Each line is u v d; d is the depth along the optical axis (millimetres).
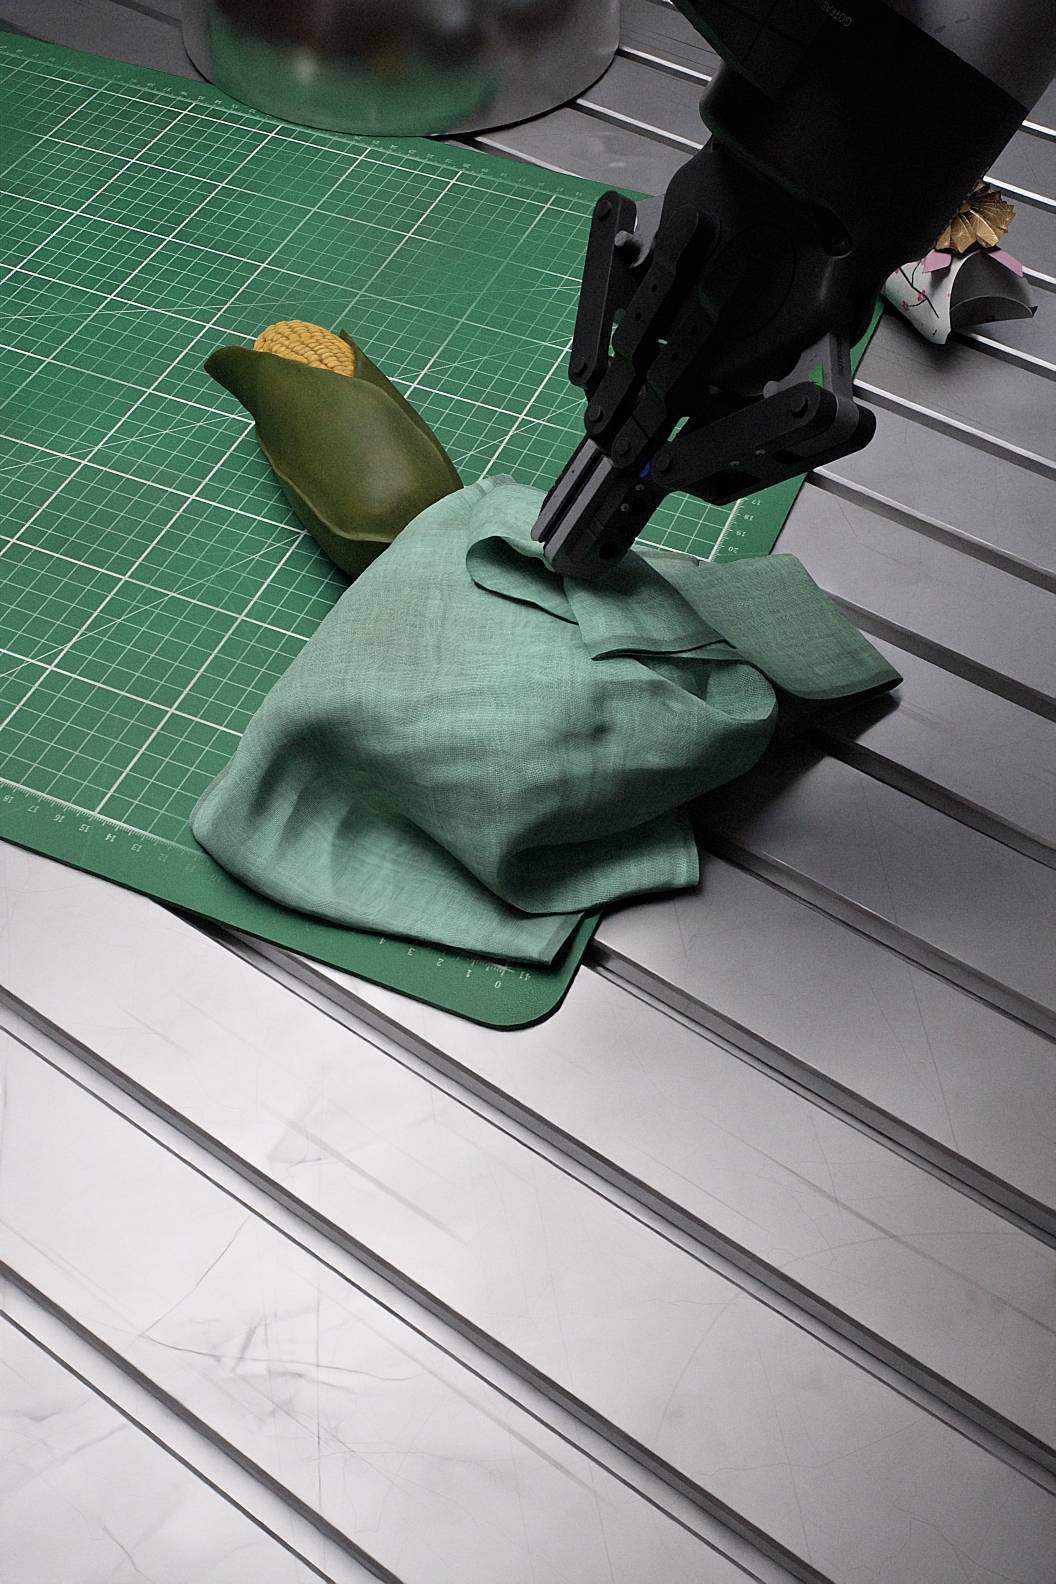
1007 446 648
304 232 725
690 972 488
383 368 664
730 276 410
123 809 518
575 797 469
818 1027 477
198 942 490
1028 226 747
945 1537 389
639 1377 411
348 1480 394
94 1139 449
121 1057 465
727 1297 425
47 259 707
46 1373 408
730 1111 459
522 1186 443
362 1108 457
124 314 683
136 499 610
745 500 618
